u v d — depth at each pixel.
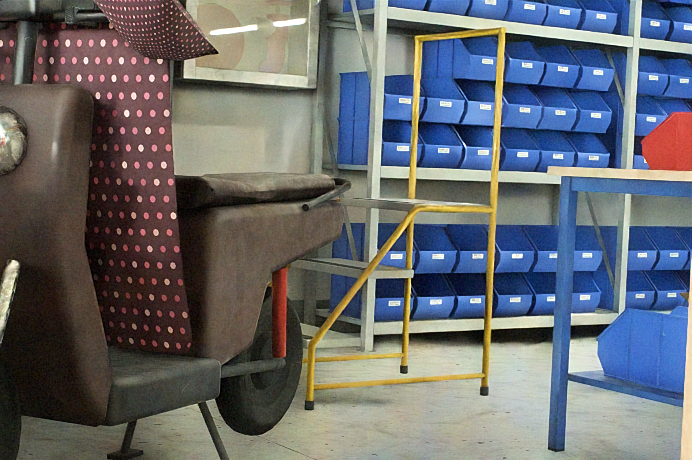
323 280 5.829
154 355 3.106
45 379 2.692
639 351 3.489
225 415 3.460
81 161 2.589
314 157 5.699
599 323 6.095
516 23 5.689
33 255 2.568
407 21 5.385
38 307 2.619
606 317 6.118
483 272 5.761
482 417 4.053
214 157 5.482
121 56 2.639
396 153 5.397
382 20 5.292
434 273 5.747
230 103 5.507
